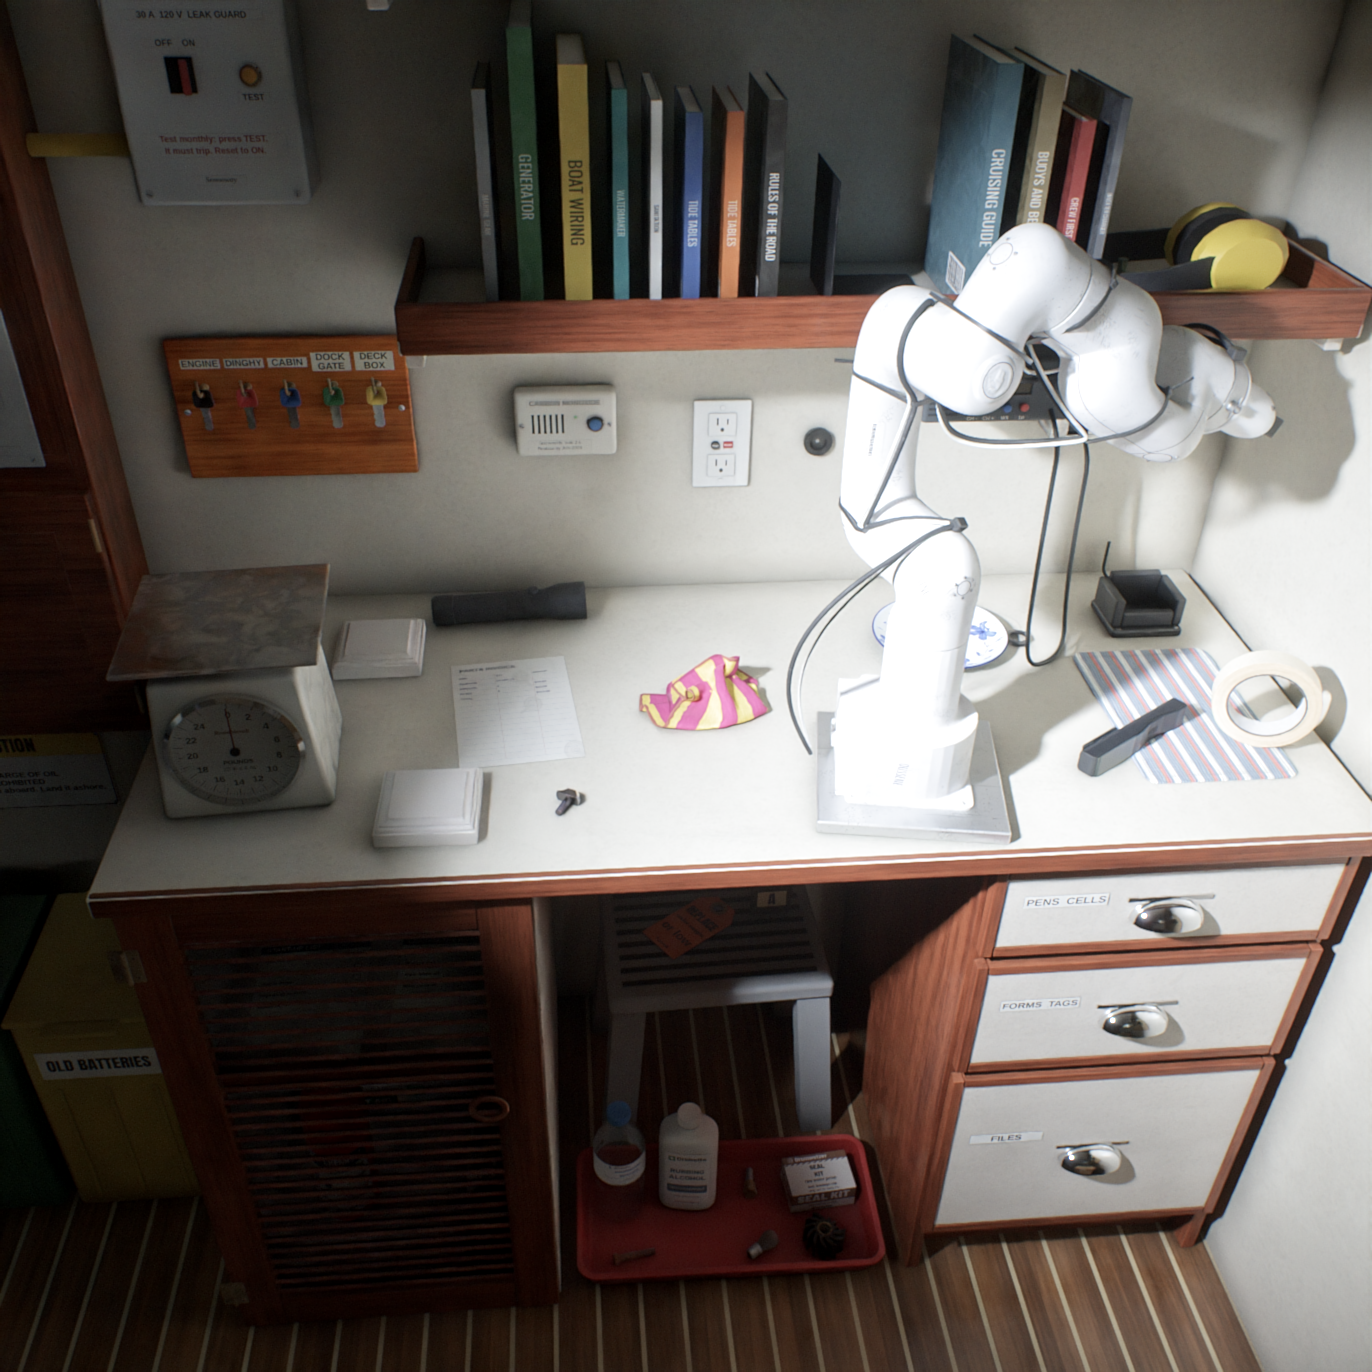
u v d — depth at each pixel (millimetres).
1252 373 1592
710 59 1356
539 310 1255
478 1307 1701
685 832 1310
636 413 1574
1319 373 1450
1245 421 1246
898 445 1196
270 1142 1799
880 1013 1853
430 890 1250
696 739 1438
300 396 1513
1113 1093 1556
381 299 1471
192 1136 1457
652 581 1710
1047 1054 1504
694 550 1689
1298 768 1407
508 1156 1524
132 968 1300
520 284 1269
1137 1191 1679
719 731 1450
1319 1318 1523
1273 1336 1628
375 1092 1444
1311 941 1444
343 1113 1670
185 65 1229
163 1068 1389
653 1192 1849
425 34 1321
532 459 1597
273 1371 1638
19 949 1707
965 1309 1715
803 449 1620
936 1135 1597
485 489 1615
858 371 1210
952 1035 1492
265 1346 1664
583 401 1528
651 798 1353
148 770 1382
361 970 1330
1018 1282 1746
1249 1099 1583
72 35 1296
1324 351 1439
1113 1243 1795
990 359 1080
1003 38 1368
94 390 1471
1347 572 1412
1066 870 1305
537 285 1271
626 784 1372
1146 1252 1784
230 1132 1459
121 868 1258
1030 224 1077
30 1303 1707
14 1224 1800
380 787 1363
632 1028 1788
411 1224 1790
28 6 1279
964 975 1435
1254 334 1330
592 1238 1790
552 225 1440
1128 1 1358
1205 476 1688
